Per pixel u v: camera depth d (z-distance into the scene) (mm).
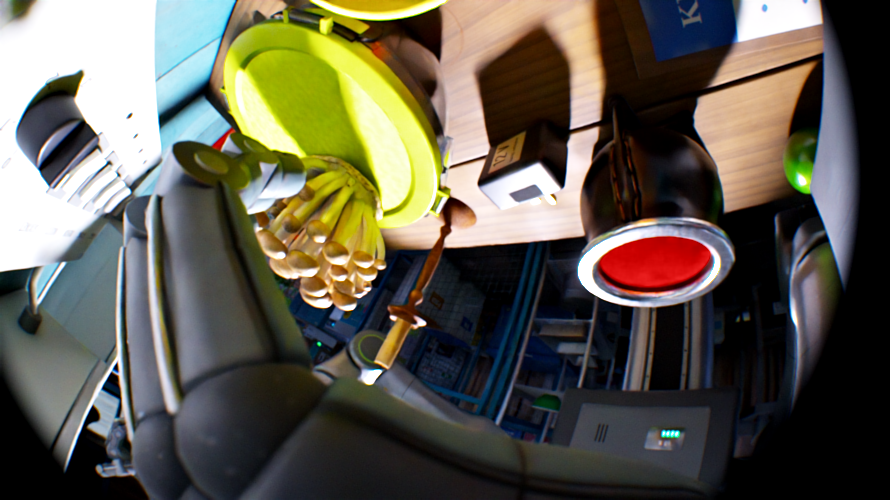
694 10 105
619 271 155
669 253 147
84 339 255
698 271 113
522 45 182
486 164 240
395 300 2229
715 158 155
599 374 1574
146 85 158
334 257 143
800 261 89
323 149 189
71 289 263
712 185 102
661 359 471
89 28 72
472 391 2516
